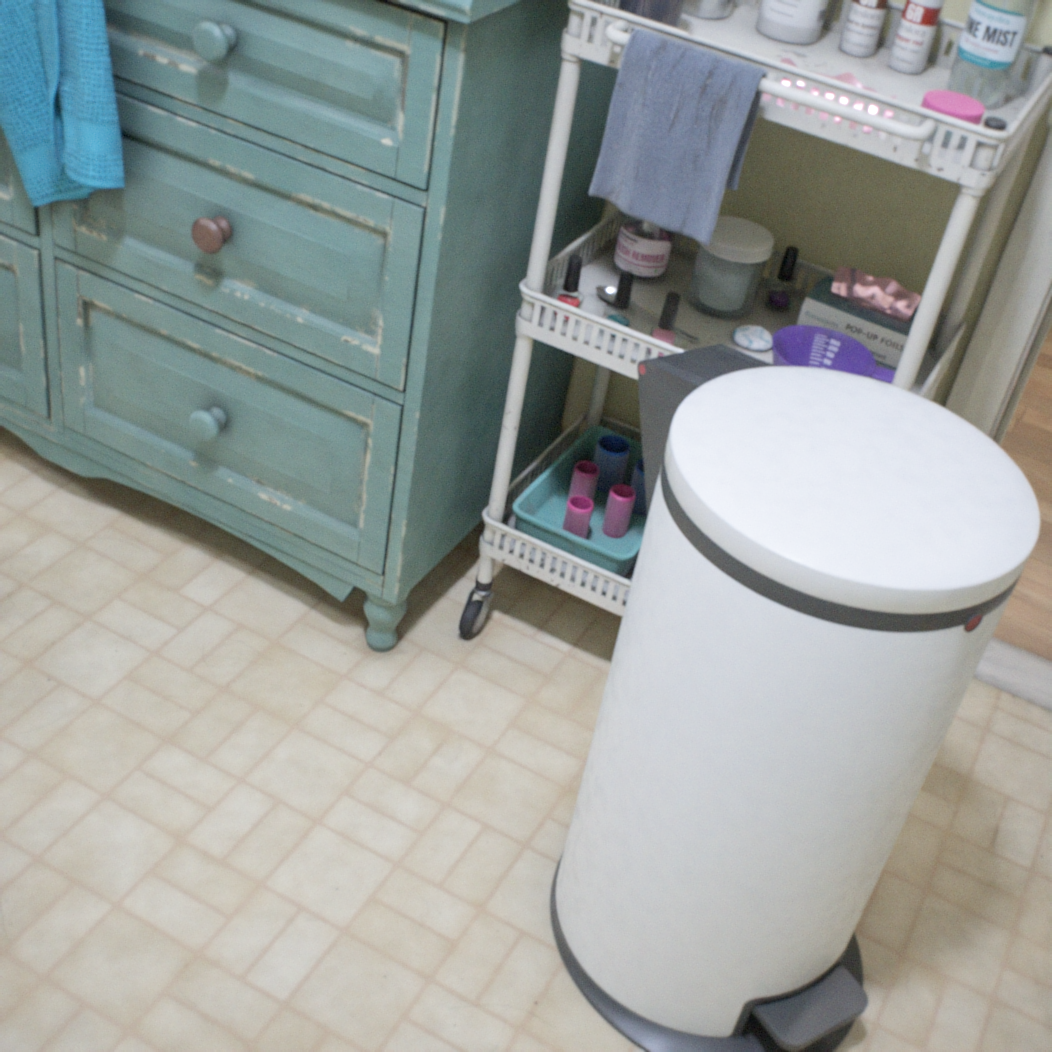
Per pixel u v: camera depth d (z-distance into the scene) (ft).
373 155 4.481
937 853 5.305
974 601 3.447
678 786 3.922
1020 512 3.646
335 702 5.453
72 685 5.309
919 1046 4.610
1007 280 5.170
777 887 4.011
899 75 4.727
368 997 4.446
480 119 4.445
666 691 3.827
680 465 3.606
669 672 3.794
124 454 5.776
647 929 4.269
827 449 3.706
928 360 5.317
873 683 3.529
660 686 3.844
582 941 4.558
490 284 5.046
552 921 4.764
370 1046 4.311
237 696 5.397
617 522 5.754
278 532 5.570
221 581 5.907
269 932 4.581
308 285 4.872
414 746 5.334
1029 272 5.128
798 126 4.198
